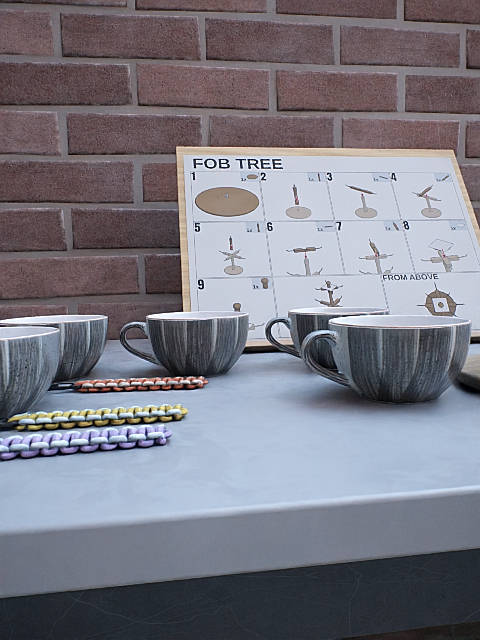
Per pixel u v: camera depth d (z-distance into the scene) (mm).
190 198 671
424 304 642
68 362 427
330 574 243
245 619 239
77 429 294
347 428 283
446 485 203
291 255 651
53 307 769
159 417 304
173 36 758
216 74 772
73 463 238
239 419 307
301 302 624
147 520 183
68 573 180
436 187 727
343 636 247
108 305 781
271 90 788
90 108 753
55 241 760
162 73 761
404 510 196
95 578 181
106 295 780
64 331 417
